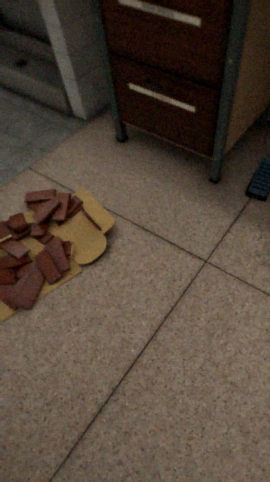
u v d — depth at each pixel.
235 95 1.008
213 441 0.789
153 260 1.085
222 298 1.012
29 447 0.772
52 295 1.002
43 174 1.310
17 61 1.746
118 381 0.863
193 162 1.373
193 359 0.902
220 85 0.950
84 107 1.464
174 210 1.215
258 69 1.076
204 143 1.160
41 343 0.916
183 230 1.161
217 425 0.809
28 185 1.272
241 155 1.409
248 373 0.884
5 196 1.235
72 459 0.760
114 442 0.783
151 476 0.746
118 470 0.751
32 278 0.986
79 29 1.242
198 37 0.874
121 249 1.107
